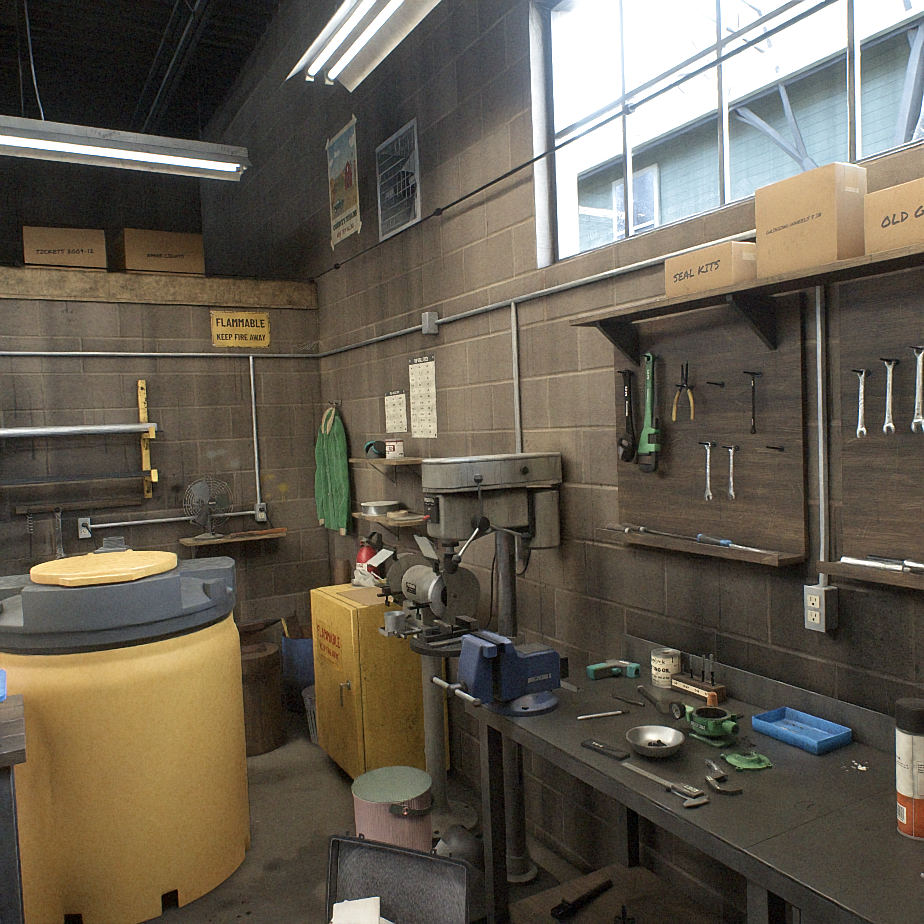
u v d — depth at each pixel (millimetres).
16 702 2669
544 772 3252
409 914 2507
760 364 2178
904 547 1855
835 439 2017
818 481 2067
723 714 2044
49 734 2774
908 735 1522
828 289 2009
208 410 4929
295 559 5221
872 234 1699
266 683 4349
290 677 4935
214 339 4934
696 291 2138
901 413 1843
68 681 2773
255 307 5056
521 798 2952
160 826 2894
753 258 2063
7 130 3608
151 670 2871
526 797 3382
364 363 4630
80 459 4587
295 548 5219
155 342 4771
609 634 2840
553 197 3107
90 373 4604
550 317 3033
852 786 1754
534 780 3320
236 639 3287
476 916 2751
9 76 6503
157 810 2886
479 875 3000
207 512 4798
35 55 6091
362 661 3713
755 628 2272
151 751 2871
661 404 2517
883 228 1677
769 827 1595
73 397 4562
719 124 2385
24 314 4432
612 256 2710
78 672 2784
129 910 2846
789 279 1870
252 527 5078
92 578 2777
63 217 7450
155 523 4793
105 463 4651
